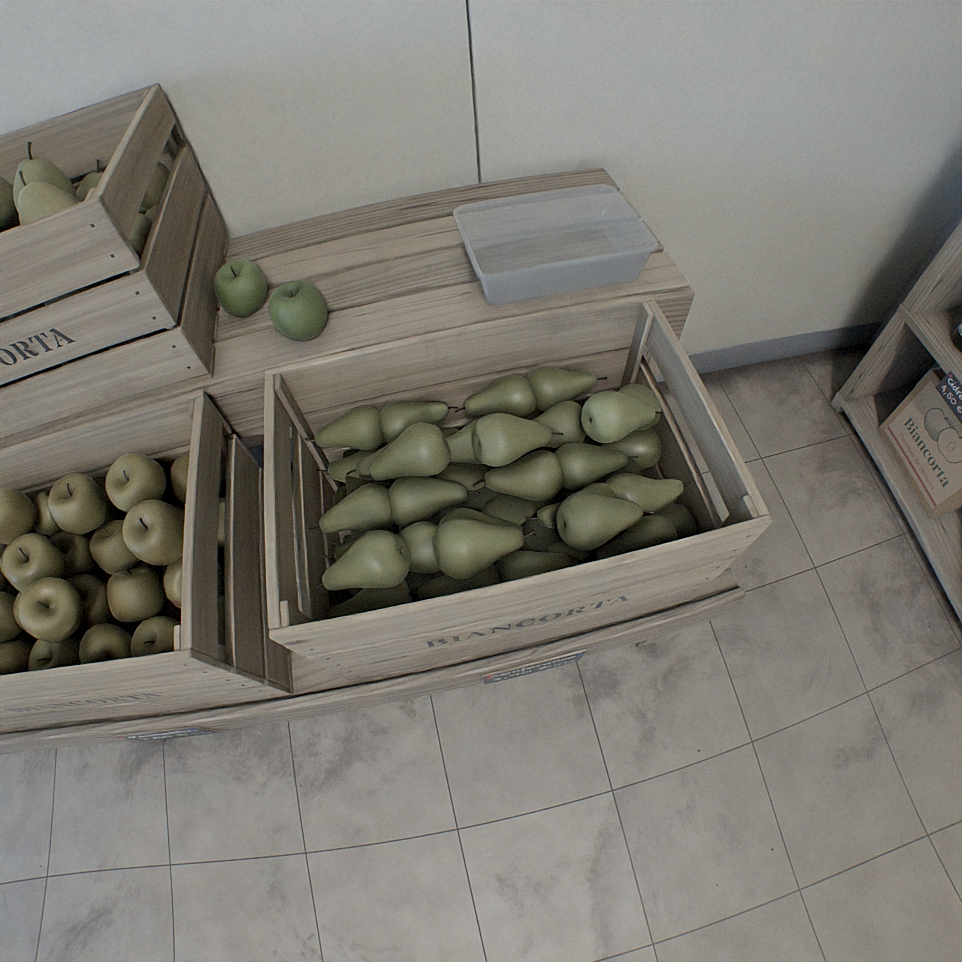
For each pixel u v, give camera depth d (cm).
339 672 63.9
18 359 53.1
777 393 145.2
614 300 64.6
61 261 45.2
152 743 107.9
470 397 70.1
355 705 74.9
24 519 60.0
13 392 56.9
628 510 55.3
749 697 105.3
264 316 70.7
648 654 112.5
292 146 73.4
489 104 74.3
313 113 69.7
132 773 104.3
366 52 63.6
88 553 64.1
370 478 69.7
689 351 140.8
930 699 98.9
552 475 61.8
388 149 77.8
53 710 59.4
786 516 125.9
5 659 54.0
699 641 112.8
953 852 83.6
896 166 93.8
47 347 53.1
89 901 90.1
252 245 80.0
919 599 110.9
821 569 118.0
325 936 86.9
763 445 136.8
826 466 132.0
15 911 89.3
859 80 76.2
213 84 61.9
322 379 65.3
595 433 60.8
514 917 87.5
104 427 61.9
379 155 78.4
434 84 69.9
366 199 84.8
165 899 90.5
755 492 50.3
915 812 88.0
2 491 58.7
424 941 86.0
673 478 68.7
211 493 59.0
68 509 56.8
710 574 60.9
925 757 93.0
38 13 49.2
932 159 93.2
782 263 116.5
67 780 103.2
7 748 69.8
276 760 105.9
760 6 64.3
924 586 112.4
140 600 58.2
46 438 60.8
